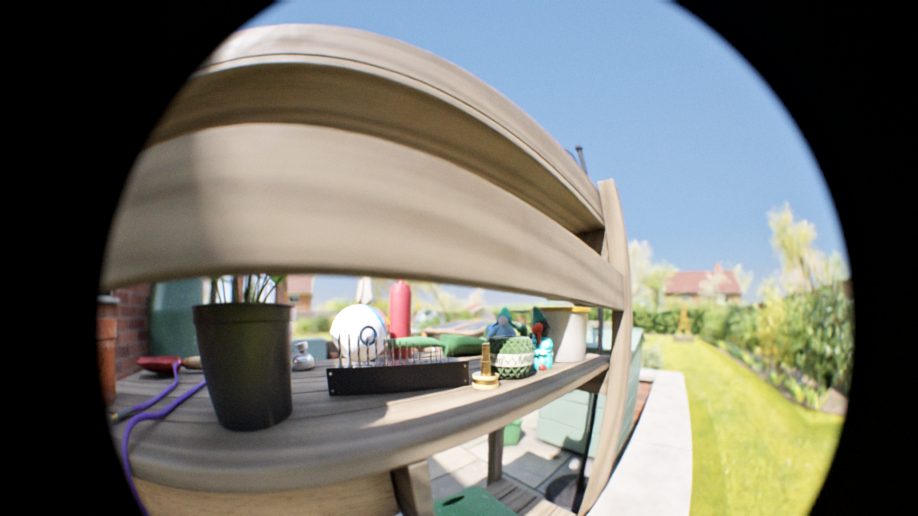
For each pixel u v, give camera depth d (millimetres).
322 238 77
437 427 173
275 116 89
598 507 371
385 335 432
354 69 80
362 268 92
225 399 90
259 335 116
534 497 634
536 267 179
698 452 941
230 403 93
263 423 116
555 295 202
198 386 125
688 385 2399
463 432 178
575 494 850
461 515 535
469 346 525
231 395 94
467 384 299
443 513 540
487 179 303
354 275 97
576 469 1120
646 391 1489
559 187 308
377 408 204
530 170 271
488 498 617
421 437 155
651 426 700
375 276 103
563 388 295
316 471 99
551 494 902
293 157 59
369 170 87
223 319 87
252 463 74
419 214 108
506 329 476
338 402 207
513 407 221
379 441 142
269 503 90
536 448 1428
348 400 217
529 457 1321
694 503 550
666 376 1366
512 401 235
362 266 91
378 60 89
